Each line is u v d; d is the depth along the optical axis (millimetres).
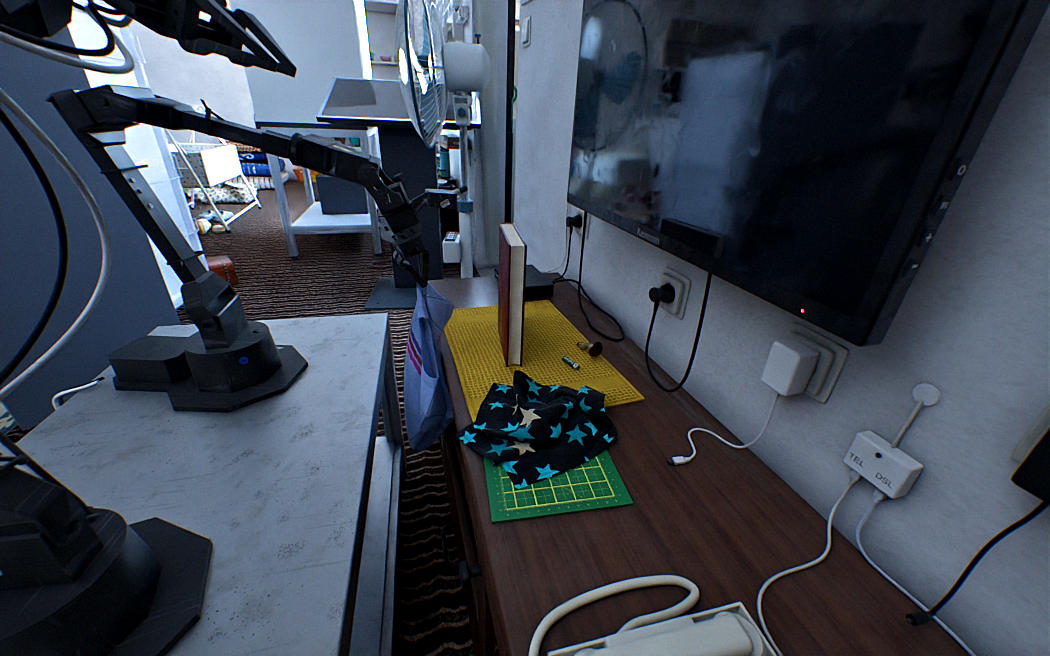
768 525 507
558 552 464
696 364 765
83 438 594
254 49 406
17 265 1174
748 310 637
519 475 557
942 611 432
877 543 488
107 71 353
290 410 667
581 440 608
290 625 390
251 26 442
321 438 613
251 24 441
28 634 310
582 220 1139
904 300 437
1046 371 344
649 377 792
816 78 395
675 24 574
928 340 420
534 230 1588
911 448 444
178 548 444
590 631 394
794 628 403
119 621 361
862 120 361
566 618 403
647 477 568
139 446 585
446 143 2656
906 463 435
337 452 590
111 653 357
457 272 2817
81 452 571
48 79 1130
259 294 2356
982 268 376
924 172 322
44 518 310
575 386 750
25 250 1179
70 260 1260
